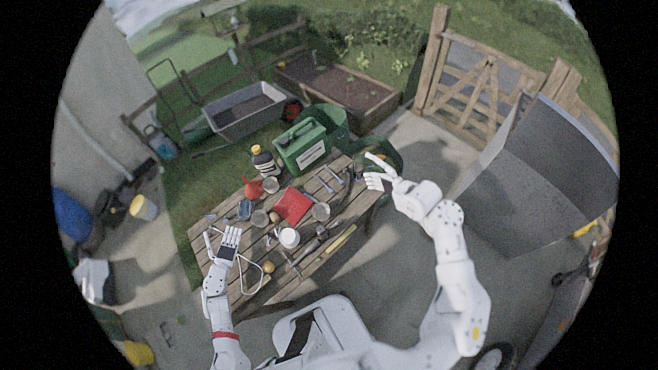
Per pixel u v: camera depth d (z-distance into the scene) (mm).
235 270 716
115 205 1628
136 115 1746
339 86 2340
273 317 1164
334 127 2073
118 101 1760
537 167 693
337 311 888
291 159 843
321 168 991
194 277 1318
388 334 1039
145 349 777
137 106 2419
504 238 1124
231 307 593
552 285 881
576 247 985
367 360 230
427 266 1281
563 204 619
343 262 1377
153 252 1480
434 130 2081
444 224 415
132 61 2910
